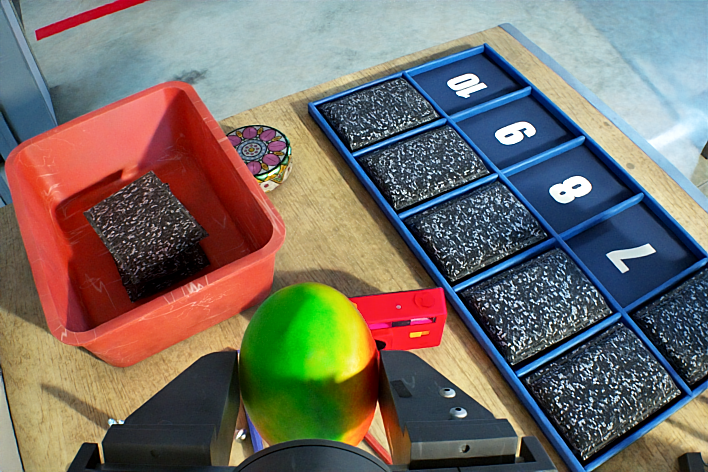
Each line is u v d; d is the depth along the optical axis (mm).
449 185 694
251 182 592
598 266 635
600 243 653
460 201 672
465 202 667
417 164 703
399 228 662
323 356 236
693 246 636
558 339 573
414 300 548
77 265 657
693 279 607
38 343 602
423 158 708
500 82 820
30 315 622
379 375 268
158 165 744
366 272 646
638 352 550
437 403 222
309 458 161
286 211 699
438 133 732
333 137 744
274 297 259
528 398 536
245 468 165
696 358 542
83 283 642
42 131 1946
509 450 188
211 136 643
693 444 516
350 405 248
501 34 898
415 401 223
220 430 205
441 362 581
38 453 529
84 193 714
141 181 666
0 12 1587
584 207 684
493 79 824
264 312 254
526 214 654
